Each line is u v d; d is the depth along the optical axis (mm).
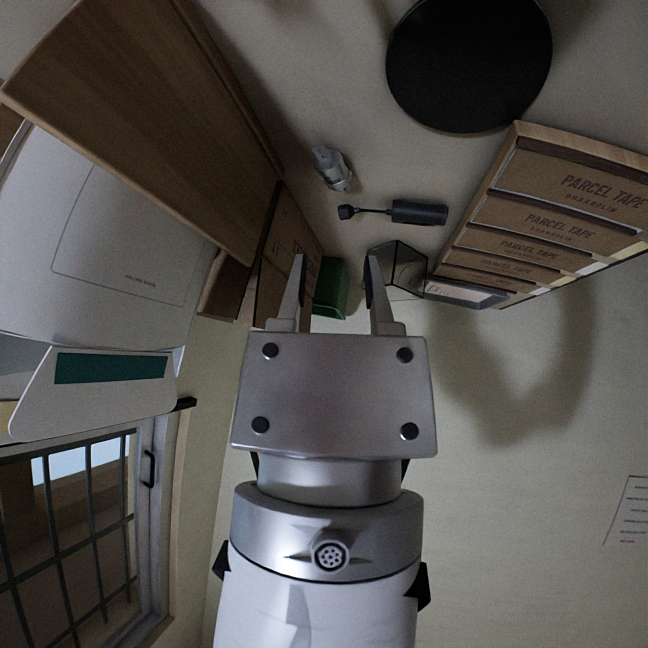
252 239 221
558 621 306
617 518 326
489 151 141
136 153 92
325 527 53
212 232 166
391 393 80
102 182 94
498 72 77
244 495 70
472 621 405
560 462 441
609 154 76
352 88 128
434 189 214
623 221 107
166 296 158
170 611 489
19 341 95
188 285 184
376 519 54
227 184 167
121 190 104
